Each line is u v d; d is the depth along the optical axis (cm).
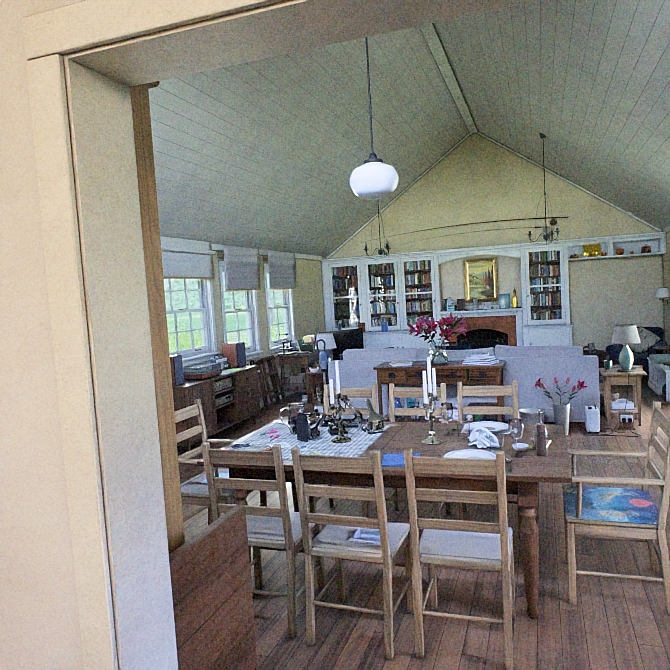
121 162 107.6
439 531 290.2
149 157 144.1
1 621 112.3
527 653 263.3
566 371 658.2
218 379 680.1
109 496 101.7
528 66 583.2
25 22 96.3
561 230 1036.9
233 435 721.0
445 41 658.8
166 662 115.1
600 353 986.8
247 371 749.7
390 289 1121.6
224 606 153.7
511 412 416.7
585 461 534.7
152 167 145.1
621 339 645.2
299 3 82.5
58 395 100.8
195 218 677.8
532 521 286.1
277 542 288.8
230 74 494.3
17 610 110.7
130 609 105.8
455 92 840.3
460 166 1084.0
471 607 303.7
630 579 322.1
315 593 327.6
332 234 1075.2
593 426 628.4
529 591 288.8
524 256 1032.6
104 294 102.2
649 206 871.2
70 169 96.5
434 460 252.5
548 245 1018.1
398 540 282.6
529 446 321.7
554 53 513.5
